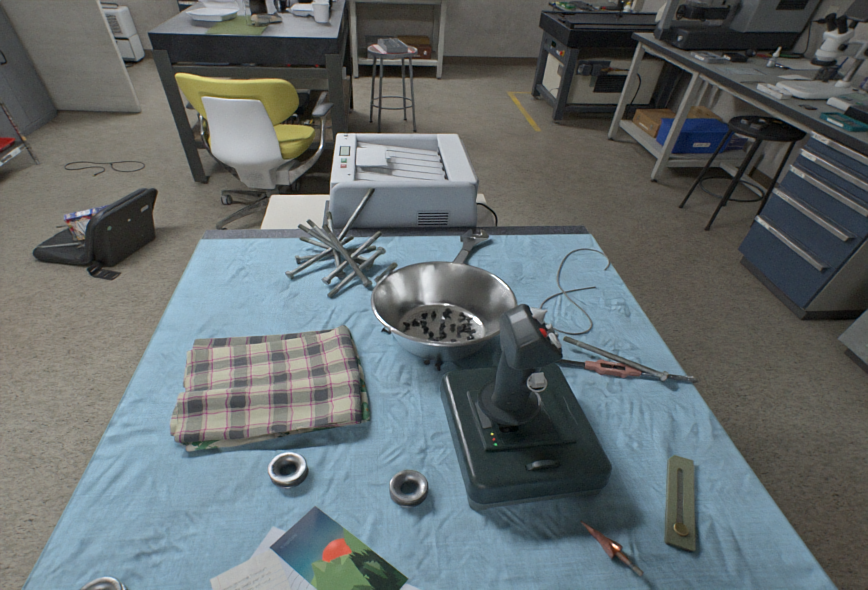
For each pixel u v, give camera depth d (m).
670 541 0.640
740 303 2.393
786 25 3.017
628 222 2.984
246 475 0.700
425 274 0.979
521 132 4.127
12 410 1.749
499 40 5.695
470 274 0.972
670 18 3.108
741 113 3.599
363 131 4.014
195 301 0.997
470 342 0.799
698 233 2.911
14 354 1.958
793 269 2.274
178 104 2.792
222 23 2.773
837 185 2.062
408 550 0.627
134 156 3.473
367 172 1.267
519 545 0.637
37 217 2.778
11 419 1.719
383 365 0.878
